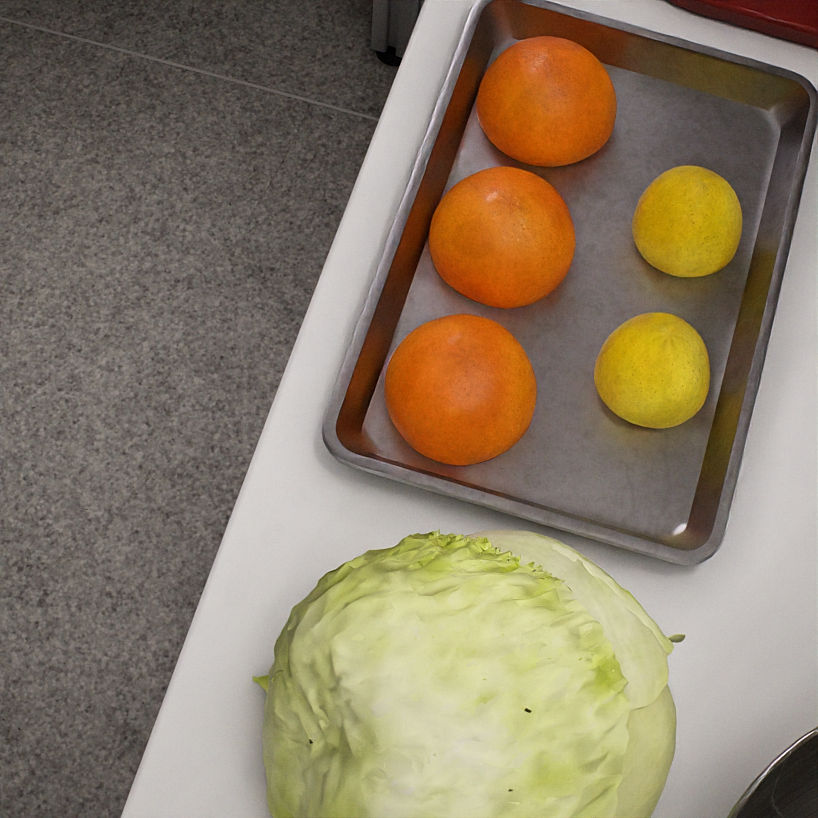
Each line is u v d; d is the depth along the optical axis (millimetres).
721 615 814
